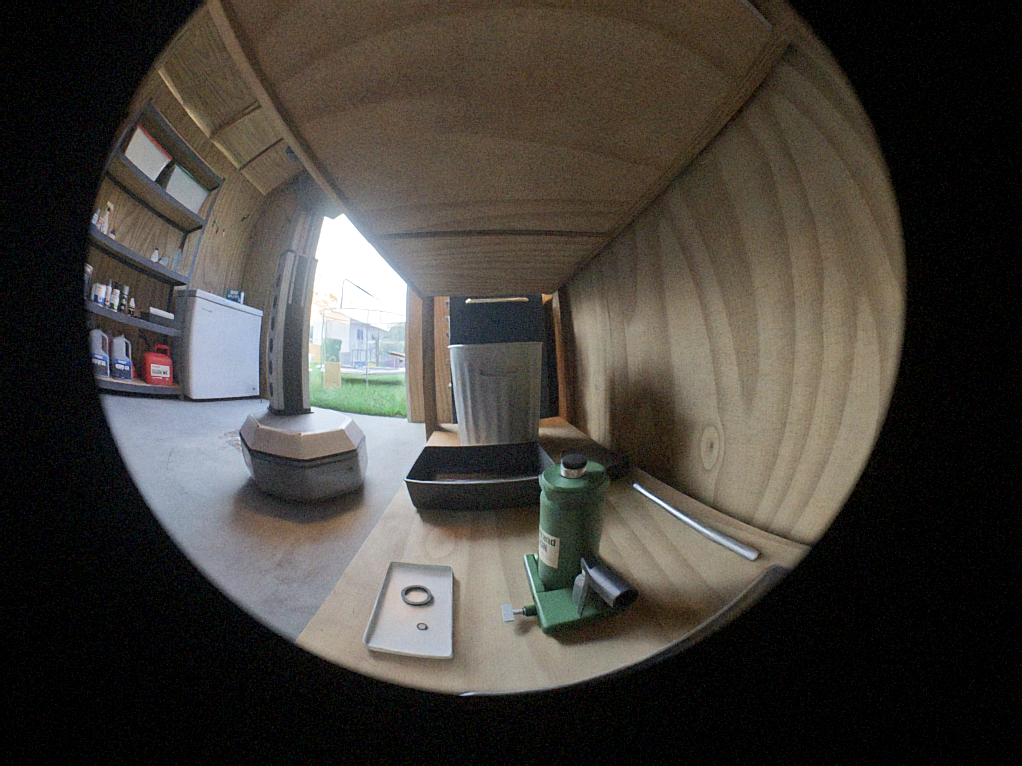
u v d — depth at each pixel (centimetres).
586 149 27.2
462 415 66.9
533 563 16.7
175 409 46.2
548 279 82.3
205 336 94.6
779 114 11.3
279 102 14.1
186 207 74.8
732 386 24.9
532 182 34.2
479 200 38.3
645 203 41.2
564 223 46.3
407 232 47.5
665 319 44.0
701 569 7.4
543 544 15.4
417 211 39.9
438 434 79.6
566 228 48.3
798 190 12.6
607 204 39.5
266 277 182.9
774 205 17.2
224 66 54.2
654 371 46.4
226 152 129.0
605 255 70.2
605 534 21.5
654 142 24.3
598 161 29.2
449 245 53.9
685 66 12.7
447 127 23.6
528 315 120.5
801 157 10.6
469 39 13.6
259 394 151.4
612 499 30.6
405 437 127.5
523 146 27.2
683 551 11.9
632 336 56.4
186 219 84.1
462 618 8.5
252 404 122.5
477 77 17.7
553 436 72.7
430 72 16.5
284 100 14.3
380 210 38.3
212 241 131.3
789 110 9.3
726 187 25.5
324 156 24.1
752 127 16.9
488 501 32.9
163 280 71.3
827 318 9.8
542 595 11.0
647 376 48.8
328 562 21.7
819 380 9.6
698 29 8.1
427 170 30.4
